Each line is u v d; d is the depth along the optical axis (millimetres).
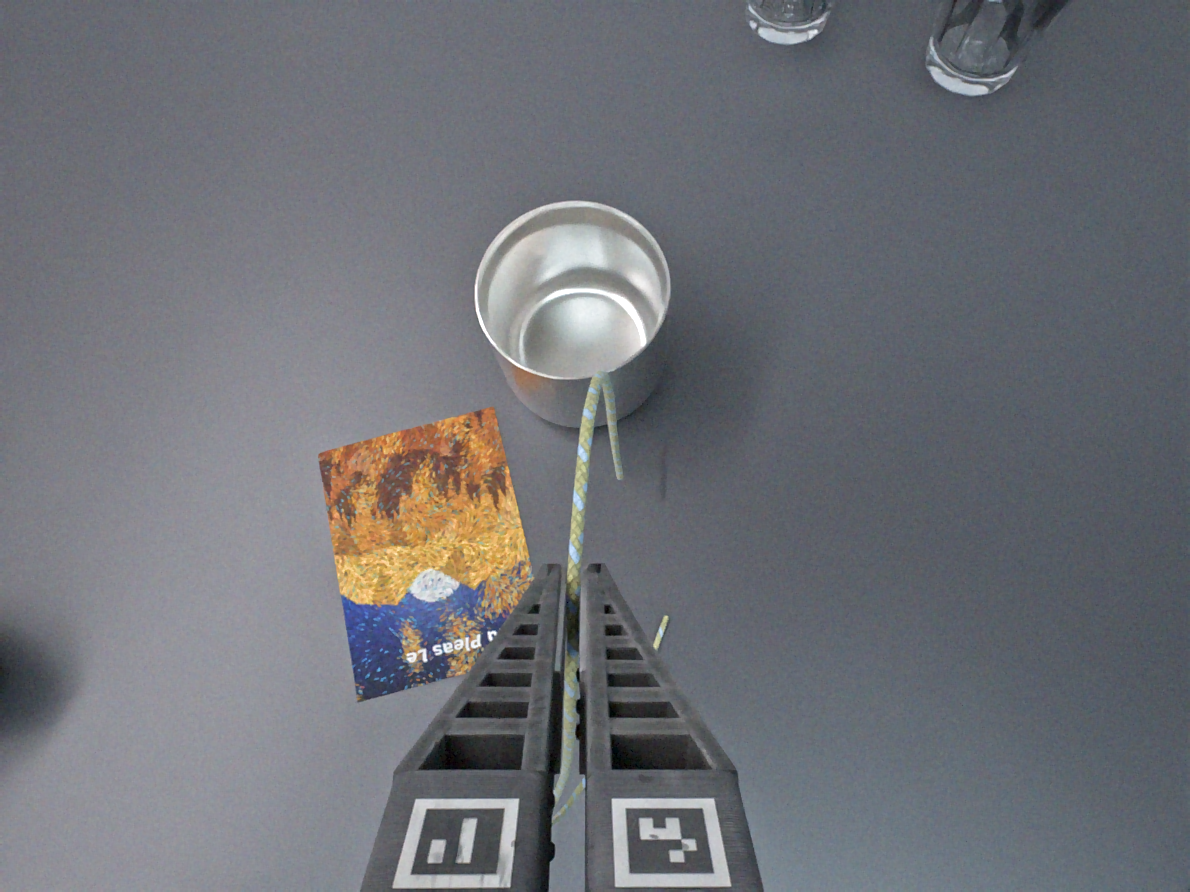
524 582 393
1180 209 431
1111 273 423
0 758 384
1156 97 450
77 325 445
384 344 433
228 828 370
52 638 398
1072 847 351
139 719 385
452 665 384
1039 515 390
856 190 444
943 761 362
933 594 383
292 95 480
